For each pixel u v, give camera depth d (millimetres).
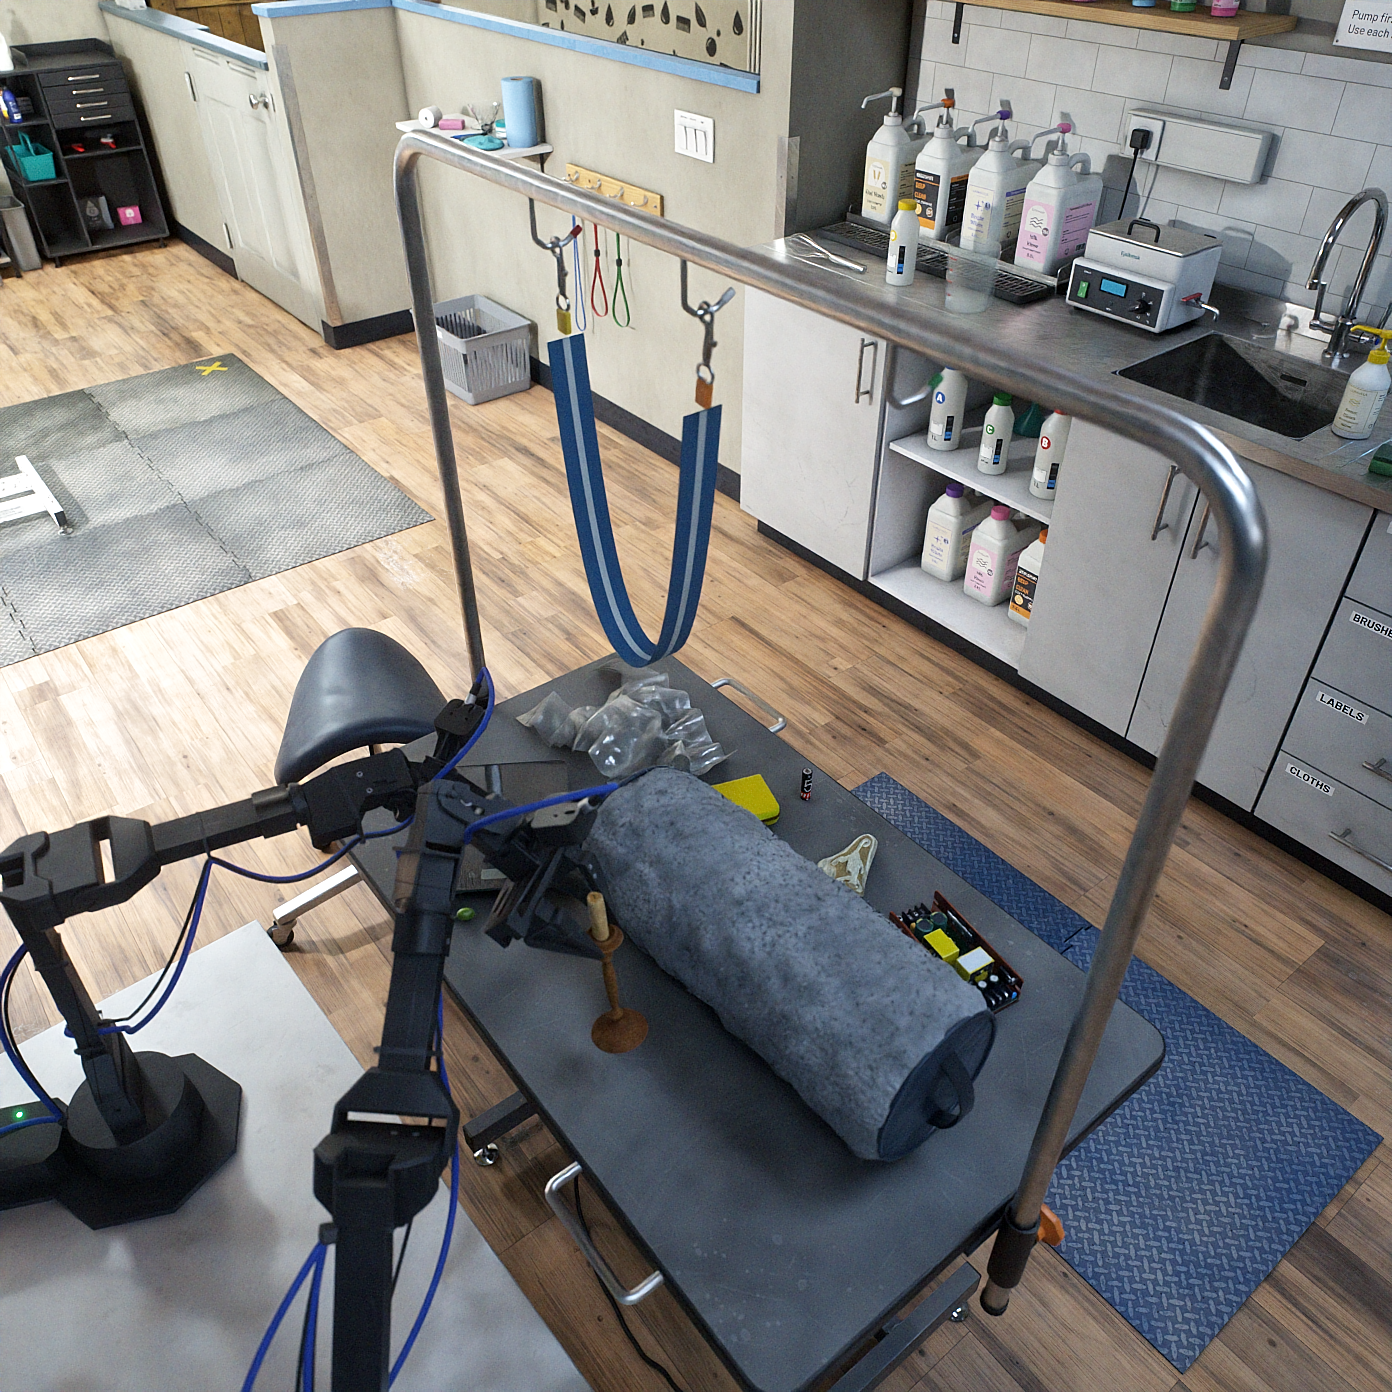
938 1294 1685
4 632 3191
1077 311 2678
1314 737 2286
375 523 3675
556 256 1129
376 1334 887
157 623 3243
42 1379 1121
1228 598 643
